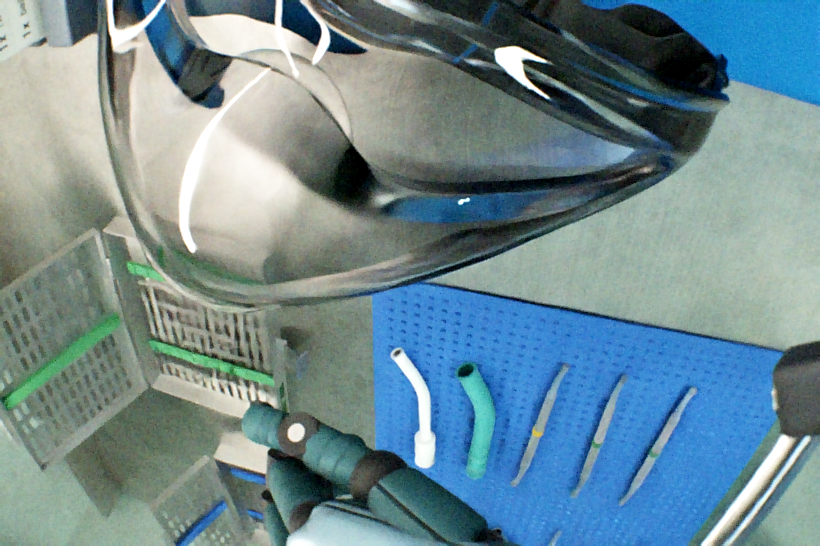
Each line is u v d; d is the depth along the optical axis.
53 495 0.800
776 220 0.334
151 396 0.637
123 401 0.572
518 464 0.528
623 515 0.542
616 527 0.557
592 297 0.406
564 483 0.532
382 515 0.177
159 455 0.721
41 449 0.503
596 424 0.475
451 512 0.173
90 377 0.527
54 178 0.478
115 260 0.493
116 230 0.470
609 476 0.511
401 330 0.467
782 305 0.366
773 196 0.326
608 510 0.542
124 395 0.573
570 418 0.476
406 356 0.474
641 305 0.399
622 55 0.245
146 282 0.518
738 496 0.128
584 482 0.513
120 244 0.495
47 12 0.331
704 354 0.405
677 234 0.360
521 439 0.508
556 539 0.583
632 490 0.504
